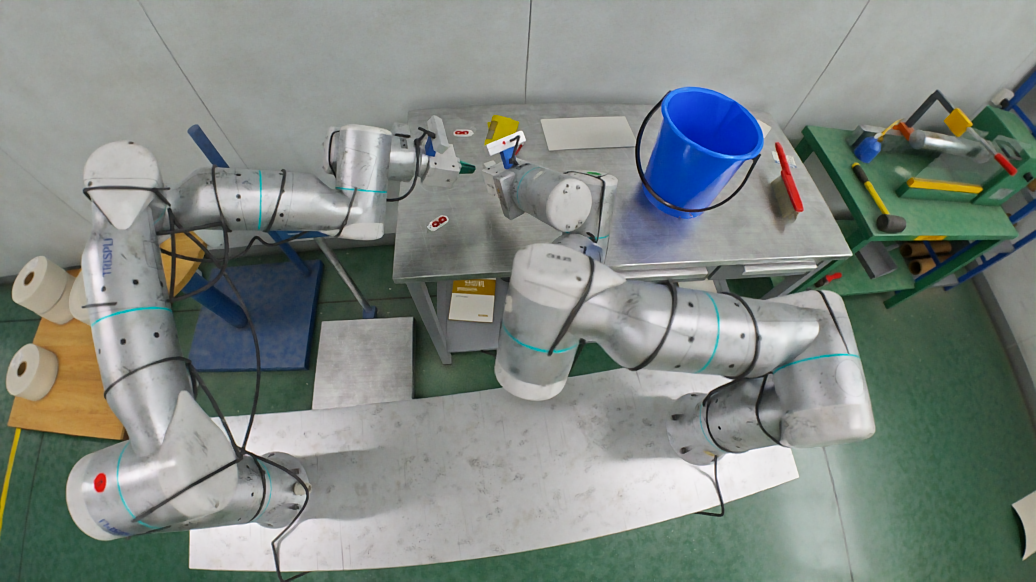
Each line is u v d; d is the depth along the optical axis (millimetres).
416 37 1036
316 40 1001
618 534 1386
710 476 719
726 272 1079
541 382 453
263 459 621
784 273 1112
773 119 1261
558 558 1351
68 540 1250
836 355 401
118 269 373
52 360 1504
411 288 1038
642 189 1077
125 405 348
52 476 1379
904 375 1638
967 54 942
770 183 1105
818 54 1066
